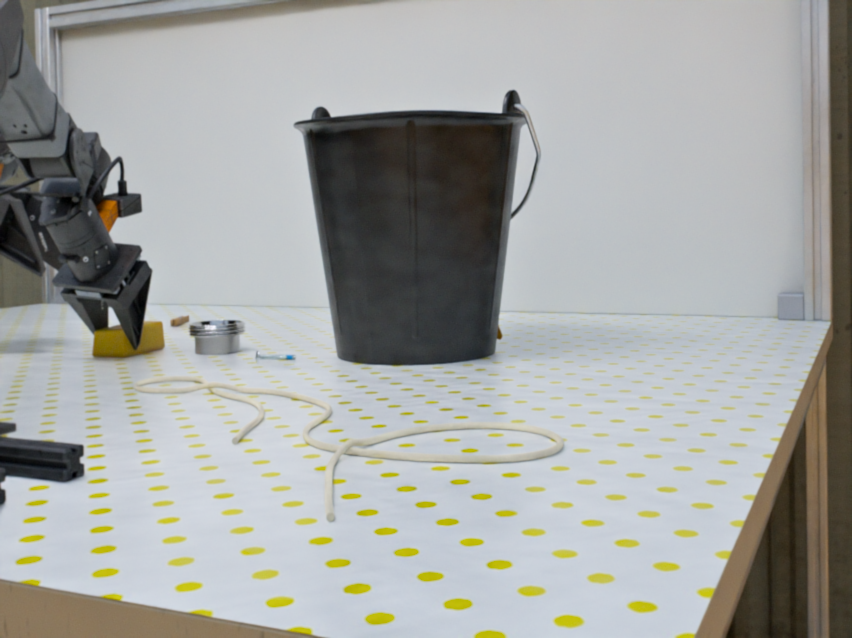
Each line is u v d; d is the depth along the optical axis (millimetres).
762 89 1596
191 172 2067
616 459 725
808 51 1529
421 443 790
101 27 2156
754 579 1703
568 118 1730
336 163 1183
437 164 1157
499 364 1182
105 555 545
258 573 512
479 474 693
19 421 914
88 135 1283
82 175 1189
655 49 1665
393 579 499
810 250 1535
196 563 529
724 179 1624
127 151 2135
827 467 1674
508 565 515
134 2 2067
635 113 1682
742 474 677
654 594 472
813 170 1539
